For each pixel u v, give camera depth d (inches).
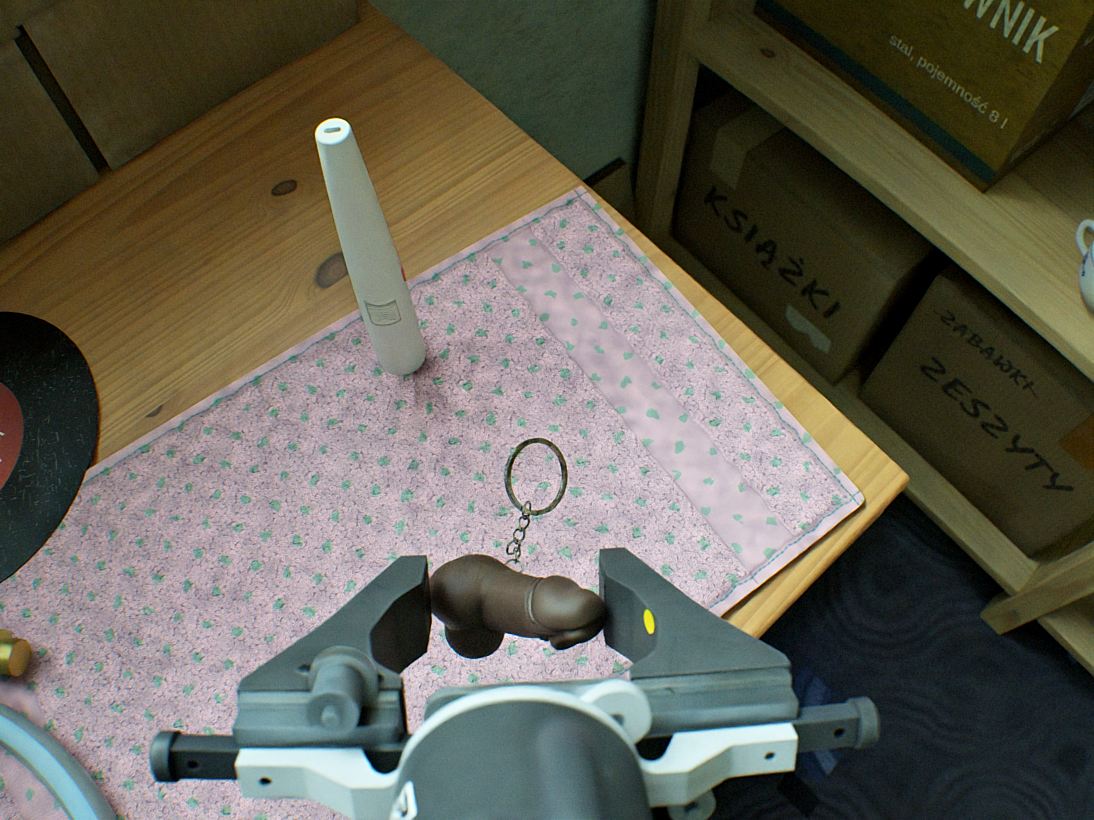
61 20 15.86
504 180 19.12
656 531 15.48
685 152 49.04
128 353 16.64
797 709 8.19
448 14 28.24
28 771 12.76
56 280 17.34
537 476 15.83
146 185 18.62
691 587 15.05
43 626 13.90
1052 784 41.13
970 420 39.10
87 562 14.50
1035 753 41.86
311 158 19.16
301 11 19.86
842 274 39.17
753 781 40.82
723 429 16.47
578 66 35.79
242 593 14.49
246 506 15.21
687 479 15.97
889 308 39.91
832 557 15.63
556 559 15.15
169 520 14.98
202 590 14.45
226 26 18.68
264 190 18.68
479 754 6.20
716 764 7.56
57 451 15.43
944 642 44.43
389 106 20.00
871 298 38.52
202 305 17.25
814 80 34.06
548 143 38.54
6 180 16.87
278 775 7.20
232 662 13.94
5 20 15.05
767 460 16.23
